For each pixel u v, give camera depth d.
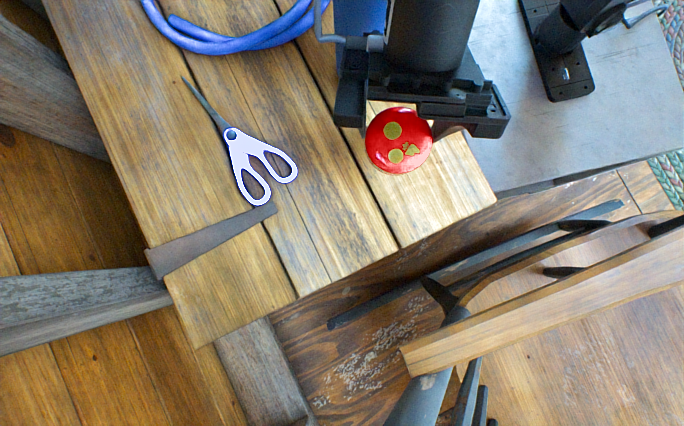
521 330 0.314
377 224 0.441
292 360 0.924
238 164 0.438
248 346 0.884
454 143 0.453
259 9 0.471
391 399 0.915
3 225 0.486
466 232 0.962
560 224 0.860
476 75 0.224
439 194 0.446
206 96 0.458
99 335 0.553
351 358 0.926
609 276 0.309
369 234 0.440
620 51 0.543
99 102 0.456
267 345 0.884
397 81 0.223
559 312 0.312
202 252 0.435
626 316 0.510
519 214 0.968
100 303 0.379
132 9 0.470
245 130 0.453
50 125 0.617
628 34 0.546
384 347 0.929
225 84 0.460
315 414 0.910
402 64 0.225
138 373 0.595
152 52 0.464
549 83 0.527
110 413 0.505
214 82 0.460
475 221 0.966
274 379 0.876
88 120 0.649
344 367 0.923
